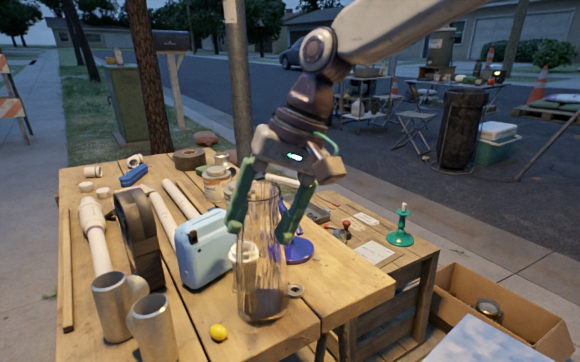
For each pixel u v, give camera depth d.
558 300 1.677
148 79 3.339
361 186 3.004
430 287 1.291
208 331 0.501
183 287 0.591
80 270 0.641
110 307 0.460
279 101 7.487
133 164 1.178
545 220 2.415
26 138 4.129
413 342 1.398
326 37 0.346
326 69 0.353
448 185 3.003
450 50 4.297
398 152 3.923
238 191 0.401
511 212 2.526
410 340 1.407
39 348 1.425
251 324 0.512
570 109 5.206
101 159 3.721
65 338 0.497
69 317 0.517
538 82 6.179
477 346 0.687
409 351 1.370
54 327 1.524
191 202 0.893
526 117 5.537
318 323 0.517
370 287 0.586
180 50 4.614
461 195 2.806
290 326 0.507
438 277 1.553
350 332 1.104
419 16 0.294
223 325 0.511
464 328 0.728
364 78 4.437
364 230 1.353
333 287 0.586
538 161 3.576
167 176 1.085
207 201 0.911
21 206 2.632
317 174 0.338
